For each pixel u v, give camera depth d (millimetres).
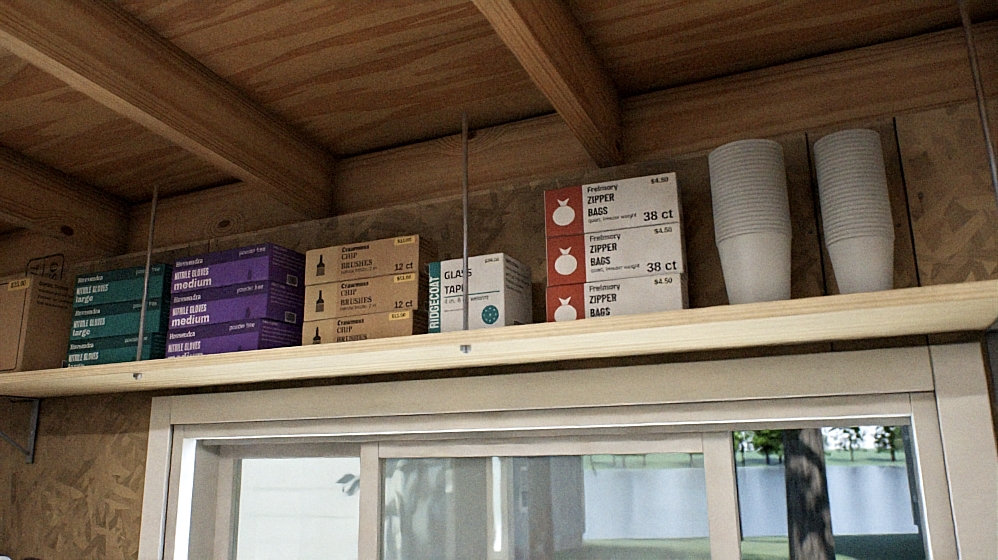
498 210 1357
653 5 1096
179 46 1217
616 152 1255
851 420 1092
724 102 1238
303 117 1426
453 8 1113
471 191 1414
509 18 912
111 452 1652
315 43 1203
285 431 1458
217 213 1693
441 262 1188
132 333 1455
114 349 1458
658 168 1242
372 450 1443
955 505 958
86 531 1634
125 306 1478
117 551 1582
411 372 1364
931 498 981
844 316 878
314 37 1188
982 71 1080
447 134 1477
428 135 1483
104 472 1648
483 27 1155
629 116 1307
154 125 1182
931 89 1105
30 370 1494
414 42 1195
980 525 942
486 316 1133
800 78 1192
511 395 1257
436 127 1452
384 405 1360
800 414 1071
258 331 1293
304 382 1463
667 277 1063
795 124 1181
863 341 1056
